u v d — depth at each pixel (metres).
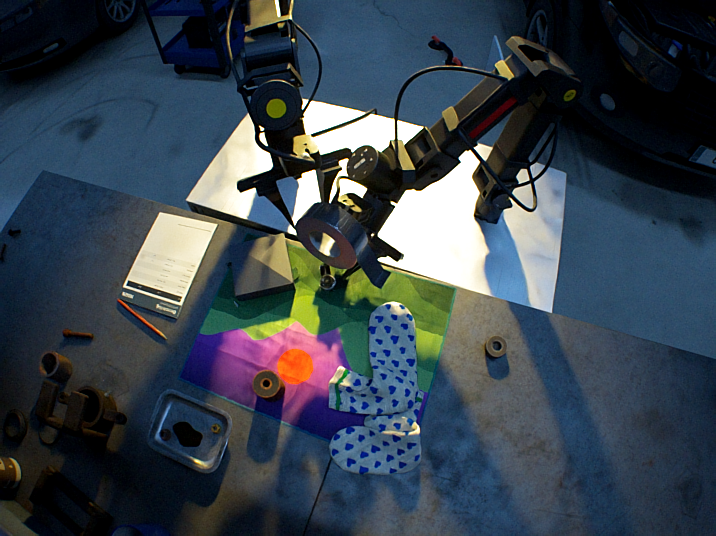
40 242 0.806
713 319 1.620
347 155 0.597
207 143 2.154
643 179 2.049
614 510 0.540
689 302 1.671
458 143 0.608
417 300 0.738
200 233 0.804
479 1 2.987
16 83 2.692
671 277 1.741
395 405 0.622
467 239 0.841
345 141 0.972
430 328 0.713
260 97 0.457
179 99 2.359
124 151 2.157
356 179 0.629
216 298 0.741
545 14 1.876
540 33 2.084
